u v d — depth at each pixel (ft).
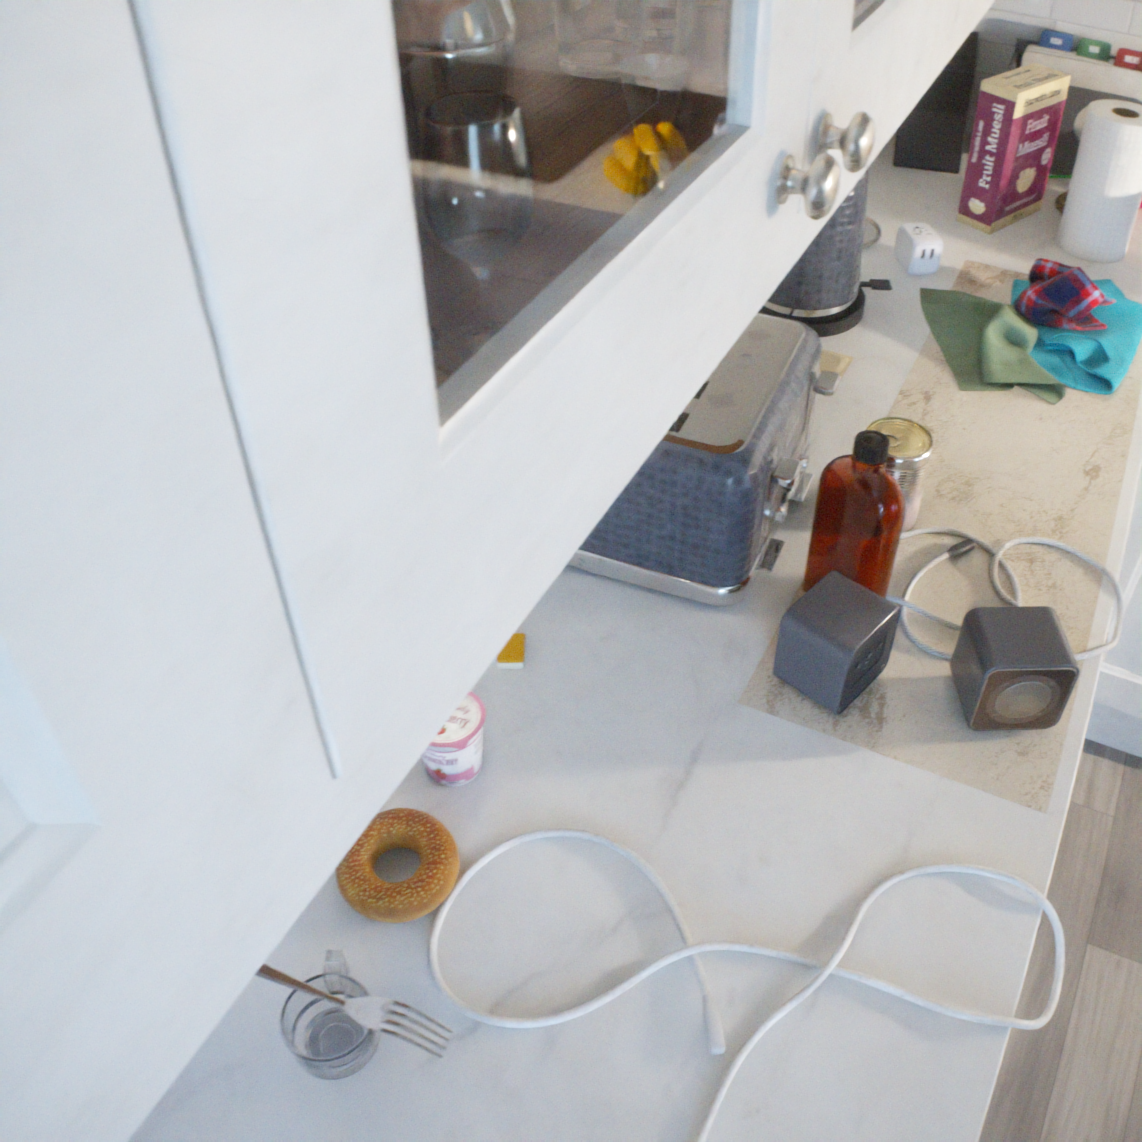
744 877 3.014
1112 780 6.734
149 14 0.721
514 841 3.099
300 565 1.102
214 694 1.038
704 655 3.612
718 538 3.525
